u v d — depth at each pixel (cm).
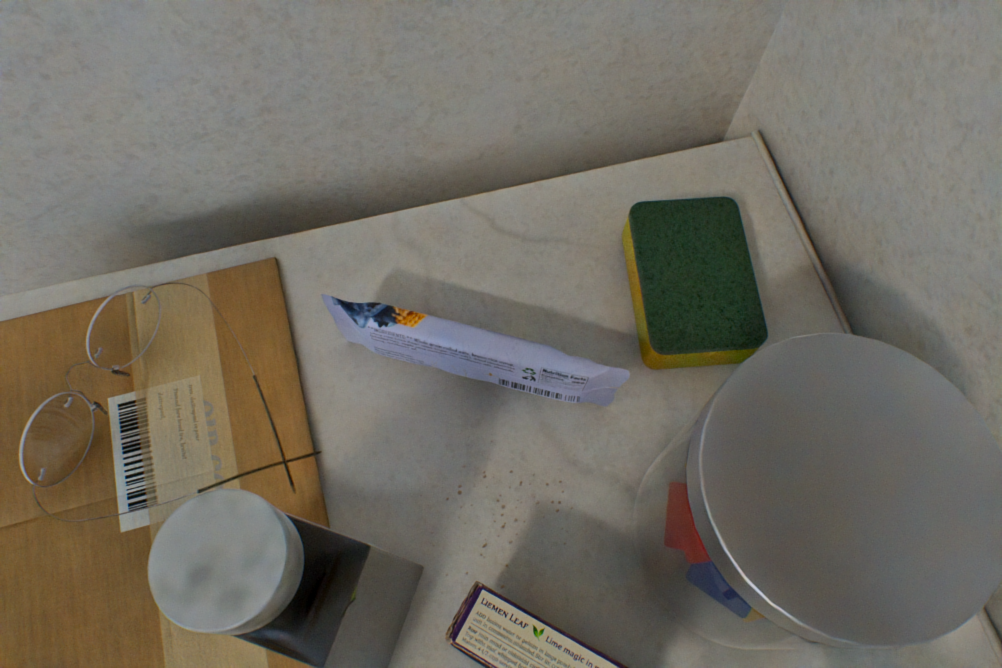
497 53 43.2
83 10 33.9
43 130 39.6
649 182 48.9
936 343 39.9
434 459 41.7
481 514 40.6
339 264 46.1
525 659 31.0
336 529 40.1
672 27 45.1
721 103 53.6
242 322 44.0
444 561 39.6
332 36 39.0
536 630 31.4
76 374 42.5
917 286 40.3
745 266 43.1
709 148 50.1
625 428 42.6
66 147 41.1
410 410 42.7
